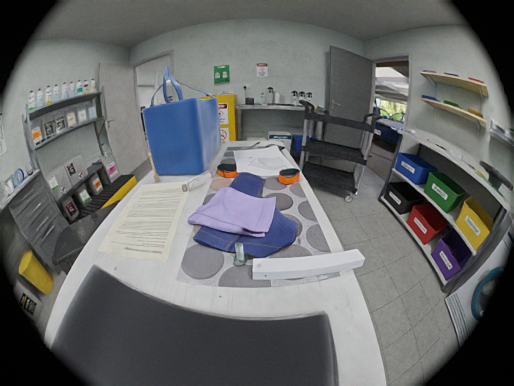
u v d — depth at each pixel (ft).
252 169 1.645
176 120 1.389
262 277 0.670
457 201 1.502
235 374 0.236
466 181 1.425
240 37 5.687
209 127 1.739
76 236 1.765
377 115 3.549
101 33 2.106
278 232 0.853
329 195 5.365
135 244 0.791
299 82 7.006
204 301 0.556
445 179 2.343
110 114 5.027
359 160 4.149
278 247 0.800
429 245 2.259
